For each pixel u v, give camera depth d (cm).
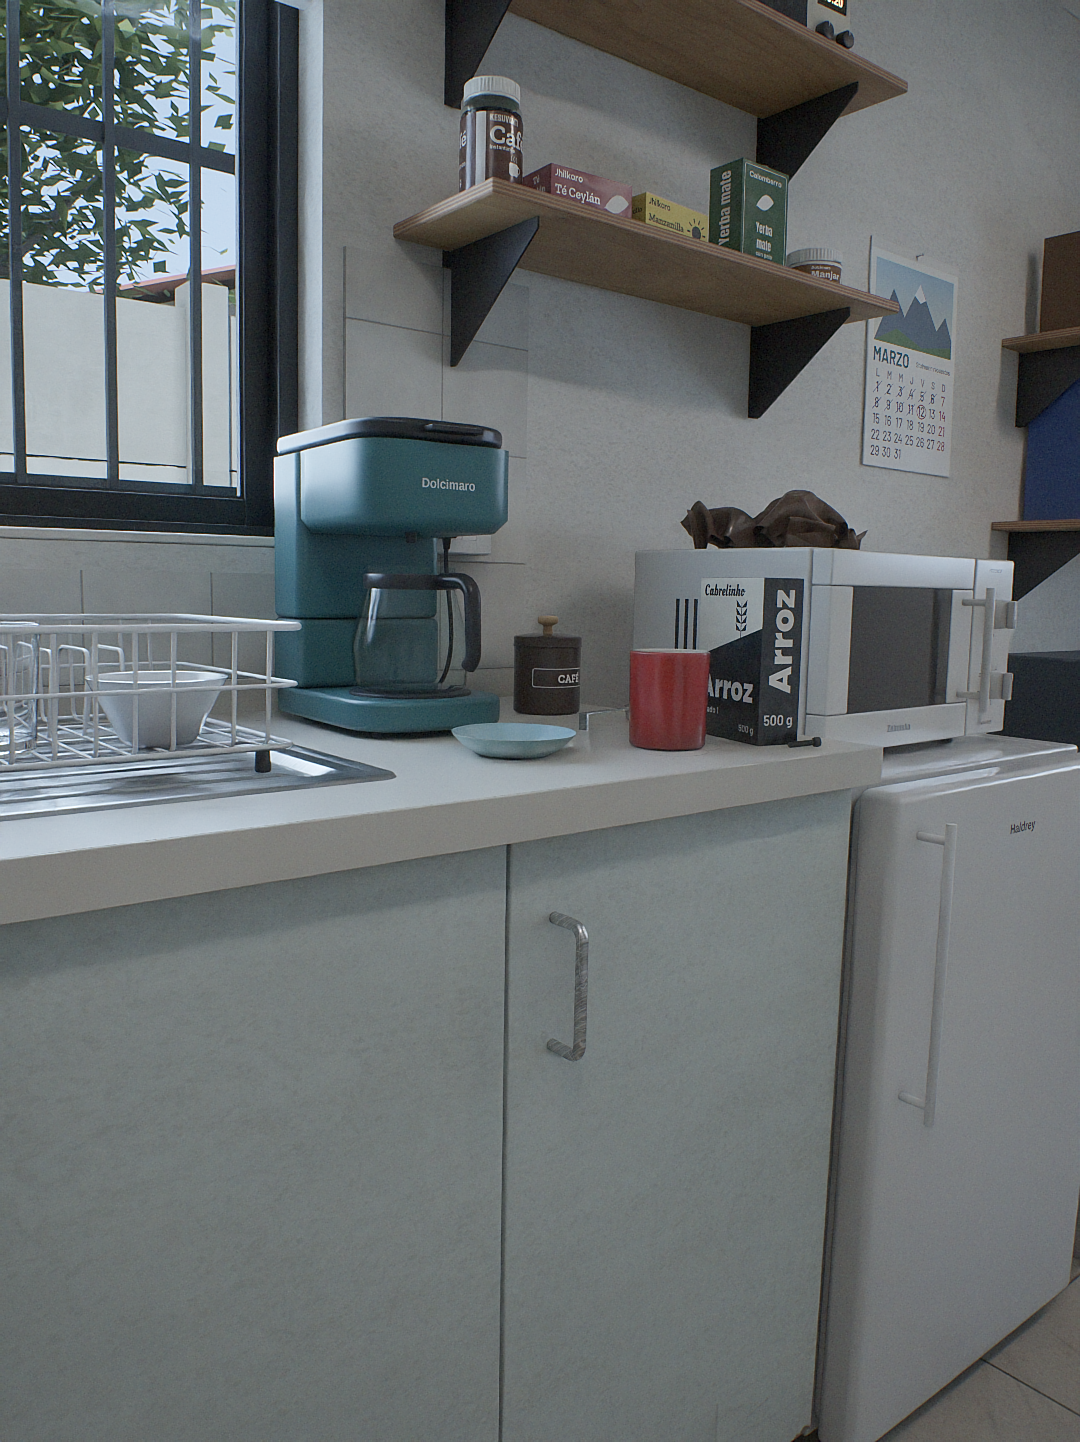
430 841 78.1
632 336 166.4
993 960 131.4
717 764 98.4
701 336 175.5
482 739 97.1
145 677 94.8
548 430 158.3
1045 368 232.4
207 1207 73.0
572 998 91.8
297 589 119.7
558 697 133.7
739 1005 105.7
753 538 154.6
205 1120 72.2
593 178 140.6
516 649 135.4
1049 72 233.0
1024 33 225.4
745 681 111.9
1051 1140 147.6
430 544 127.9
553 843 88.6
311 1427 80.1
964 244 218.9
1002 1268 143.0
